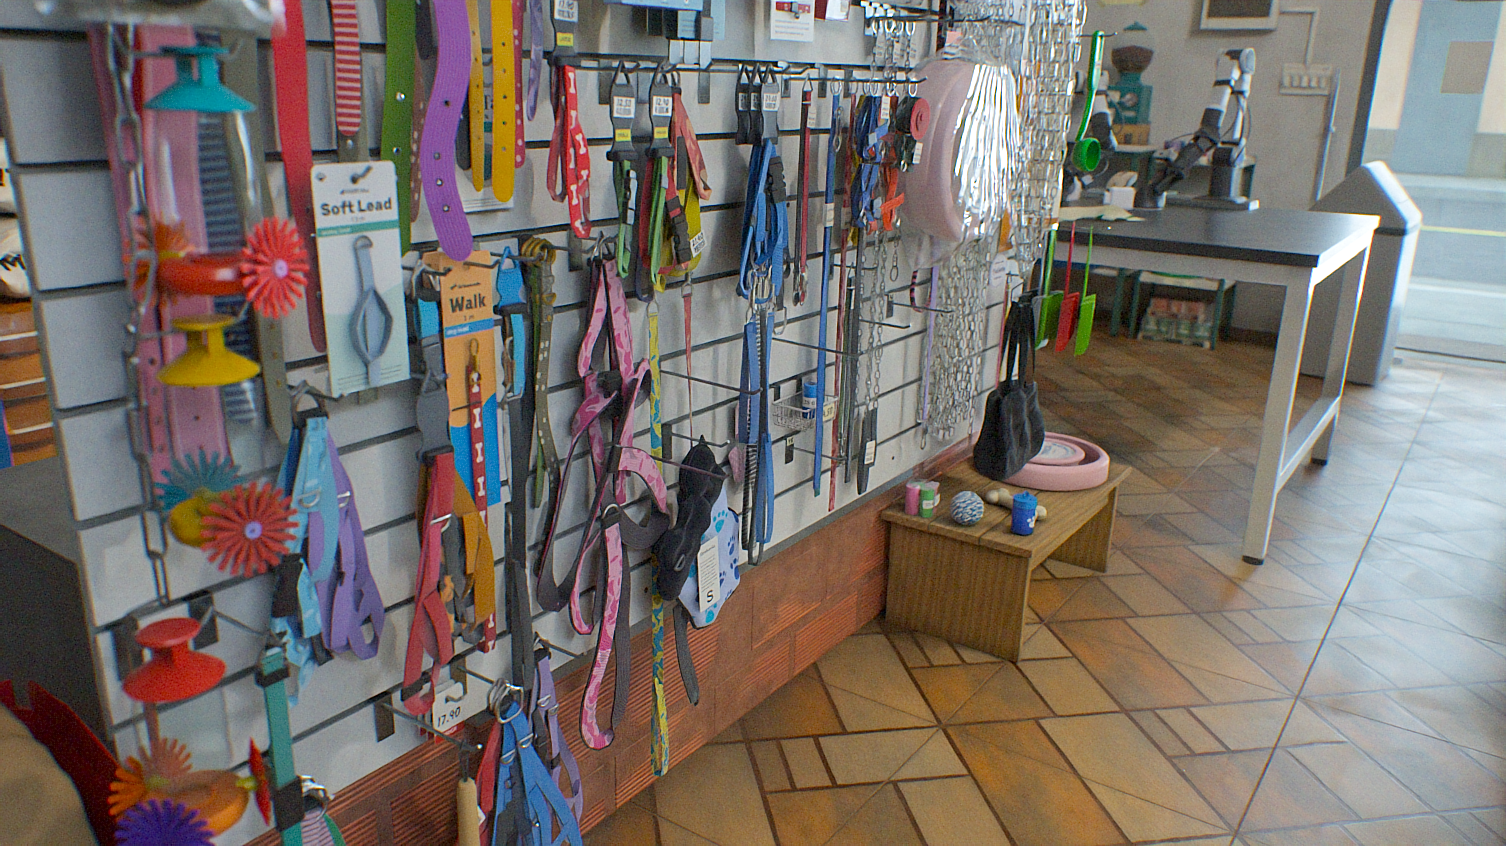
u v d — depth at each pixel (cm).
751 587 198.9
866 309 205.1
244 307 84.8
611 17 137.2
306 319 110.6
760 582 200.7
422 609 113.4
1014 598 223.5
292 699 110.2
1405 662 230.8
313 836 113.8
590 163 139.0
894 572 238.5
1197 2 495.3
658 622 163.9
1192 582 265.6
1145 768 192.7
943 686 217.2
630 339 146.3
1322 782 190.1
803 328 188.2
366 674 125.4
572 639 153.9
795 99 173.2
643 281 151.7
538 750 144.3
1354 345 443.5
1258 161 496.2
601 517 154.6
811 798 182.4
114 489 98.2
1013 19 233.5
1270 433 266.5
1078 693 215.9
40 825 89.6
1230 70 330.8
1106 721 206.7
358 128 106.4
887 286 210.1
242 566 110.0
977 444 227.8
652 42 144.1
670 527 167.8
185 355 81.9
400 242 113.5
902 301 216.4
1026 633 238.9
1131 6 511.3
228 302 99.2
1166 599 256.4
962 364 232.8
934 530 227.0
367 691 126.0
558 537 149.6
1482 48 446.6
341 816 132.0
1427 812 182.9
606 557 147.7
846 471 192.3
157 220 82.8
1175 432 380.3
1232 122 340.1
